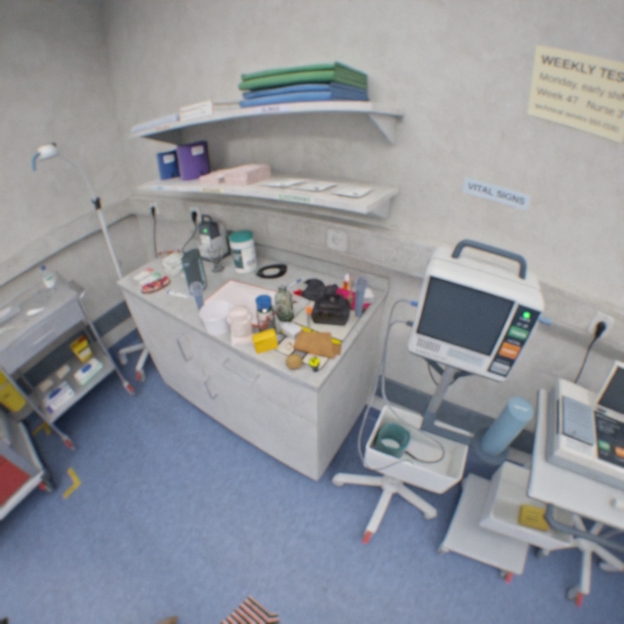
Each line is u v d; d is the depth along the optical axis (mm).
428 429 808
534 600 759
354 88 682
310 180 980
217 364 1131
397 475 829
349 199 779
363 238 1054
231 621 826
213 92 1042
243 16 756
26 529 950
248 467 1480
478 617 767
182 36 908
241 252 1250
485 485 1180
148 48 1019
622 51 324
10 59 732
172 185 1094
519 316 488
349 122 877
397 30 601
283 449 1289
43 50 840
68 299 1268
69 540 980
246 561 1069
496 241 844
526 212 734
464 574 946
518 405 621
